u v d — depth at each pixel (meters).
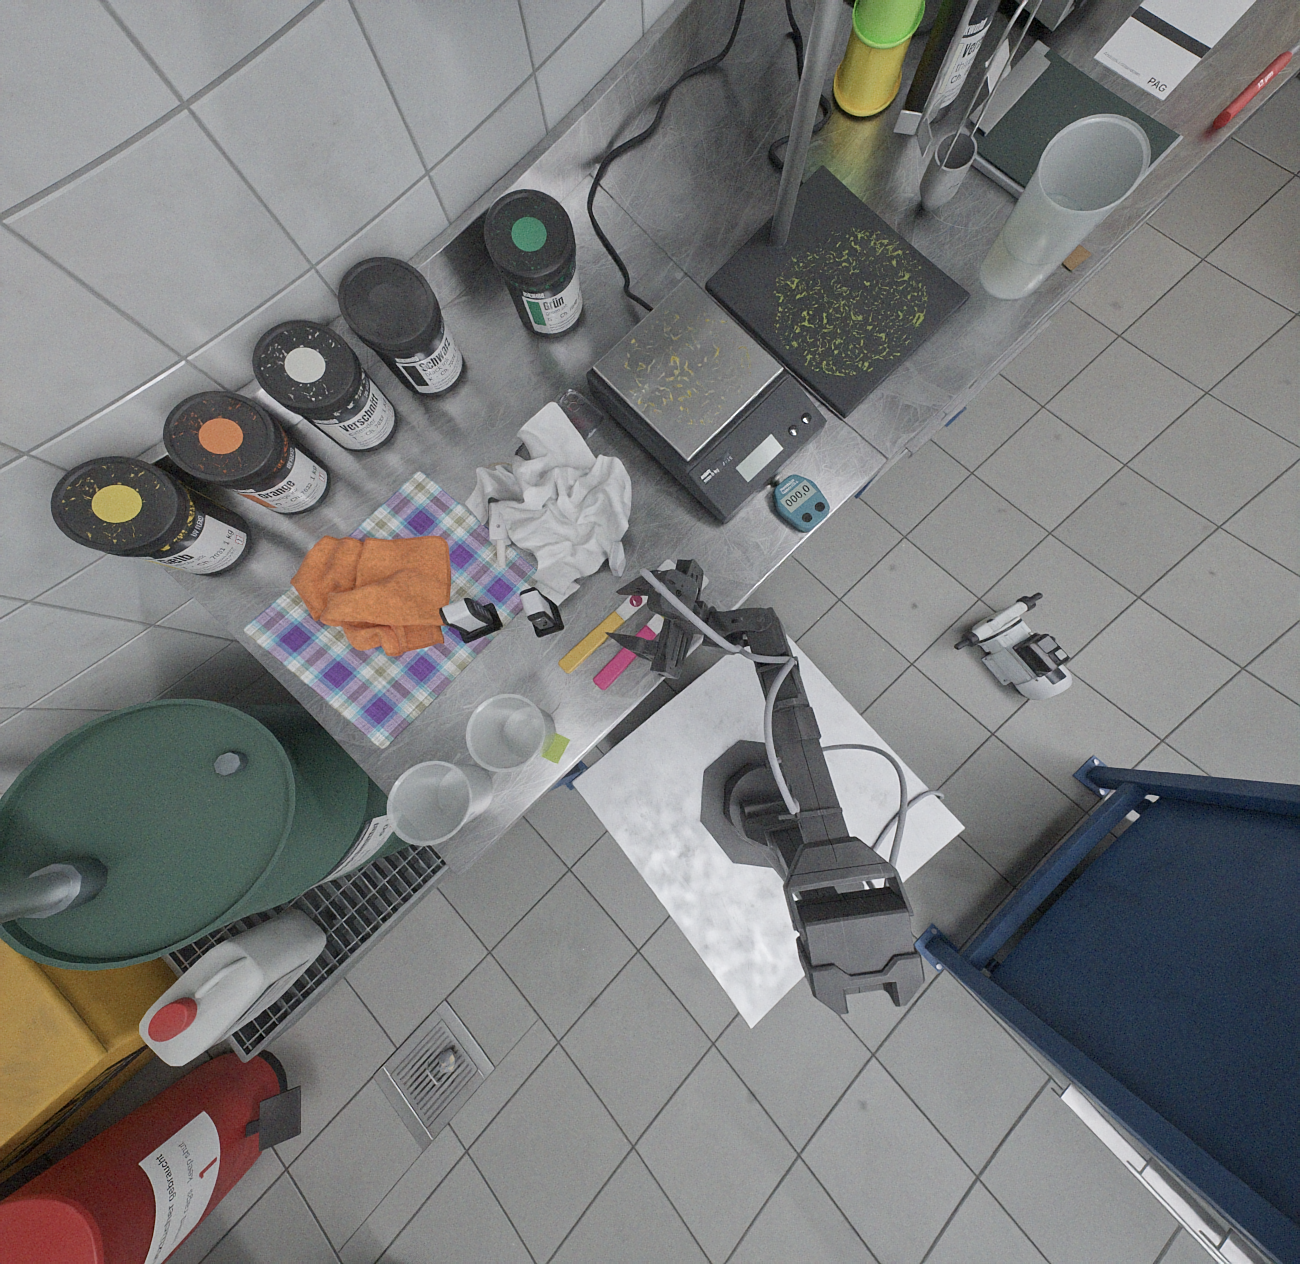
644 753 0.943
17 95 0.565
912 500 1.801
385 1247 1.495
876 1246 1.480
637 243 0.930
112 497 0.738
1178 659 1.704
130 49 0.584
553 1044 1.550
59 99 0.578
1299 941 1.047
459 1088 1.536
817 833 0.516
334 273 0.795
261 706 1.030
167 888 0.900
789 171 0.808
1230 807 1.323
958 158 0.893
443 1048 1.554
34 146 0.586
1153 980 1.143
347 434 0.824
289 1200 1.515
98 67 0.580
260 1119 1.414
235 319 0.758
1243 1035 0.998
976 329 0.895
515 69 0.798
